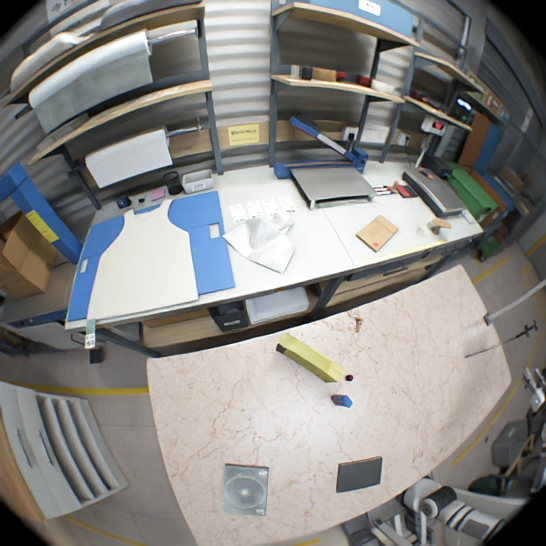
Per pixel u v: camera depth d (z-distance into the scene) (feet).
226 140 2.880
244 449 1.570
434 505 0.658
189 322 4.188
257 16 1.388
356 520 1.663
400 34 1.014
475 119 2.667
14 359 3.415
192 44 1.577
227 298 2.136
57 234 2.062
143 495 2.285
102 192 3.091
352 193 2.801
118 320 1.959
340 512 1.072
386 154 3.632
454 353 1.967
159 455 3.000
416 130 3.423
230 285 2.178
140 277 2.209
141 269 2.269
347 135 3.089
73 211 3.058
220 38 1.600
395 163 3.908
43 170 2.074
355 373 1.981
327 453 1.521
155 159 2.331
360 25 1.109
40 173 2.074
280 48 1.892
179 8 0.701
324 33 1.678
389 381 1.896
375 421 1.665
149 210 2.867
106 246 2.498
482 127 2.838
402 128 3.364
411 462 1.299
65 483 0.983
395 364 1.996
